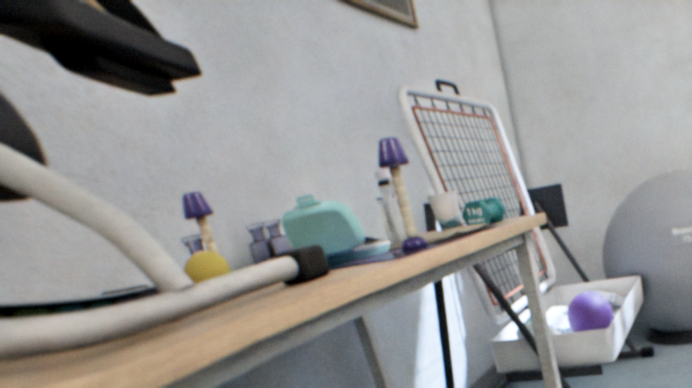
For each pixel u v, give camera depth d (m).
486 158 2.569
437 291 1.624
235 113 1.178
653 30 2.634
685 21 2.588
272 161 1.289
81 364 0.398
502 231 1.055
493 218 1.246
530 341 1.628
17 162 0.483
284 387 1.295
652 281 2.305
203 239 0.868
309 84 1.421
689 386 2.053
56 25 0.512
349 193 1.581
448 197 1.268
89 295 0.880
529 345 1.670
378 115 1.741
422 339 1.901
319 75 1.461
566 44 2.741
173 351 0.397
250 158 1.220
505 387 2.334
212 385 0.476
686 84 2.705
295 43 1.371
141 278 0.956
